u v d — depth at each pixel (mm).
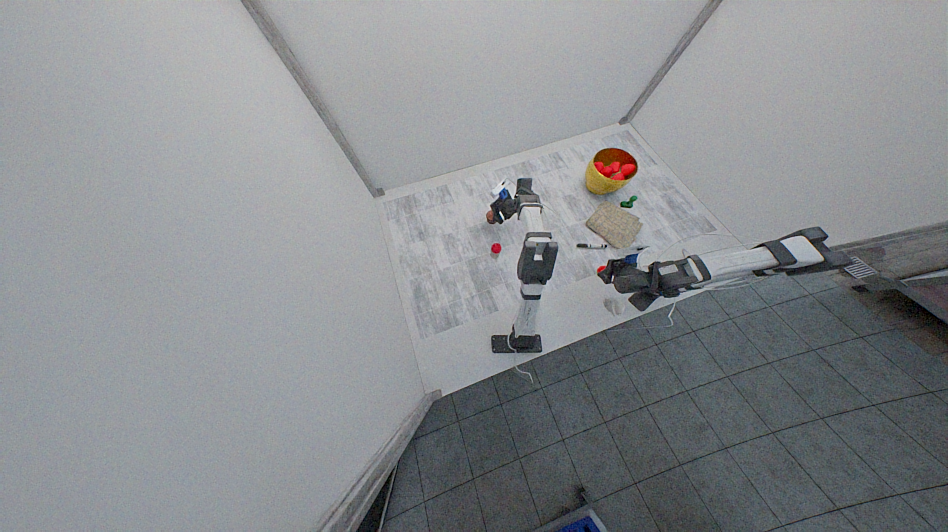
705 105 953
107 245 161
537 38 740
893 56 664
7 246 134
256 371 219
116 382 145
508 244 978
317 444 261
